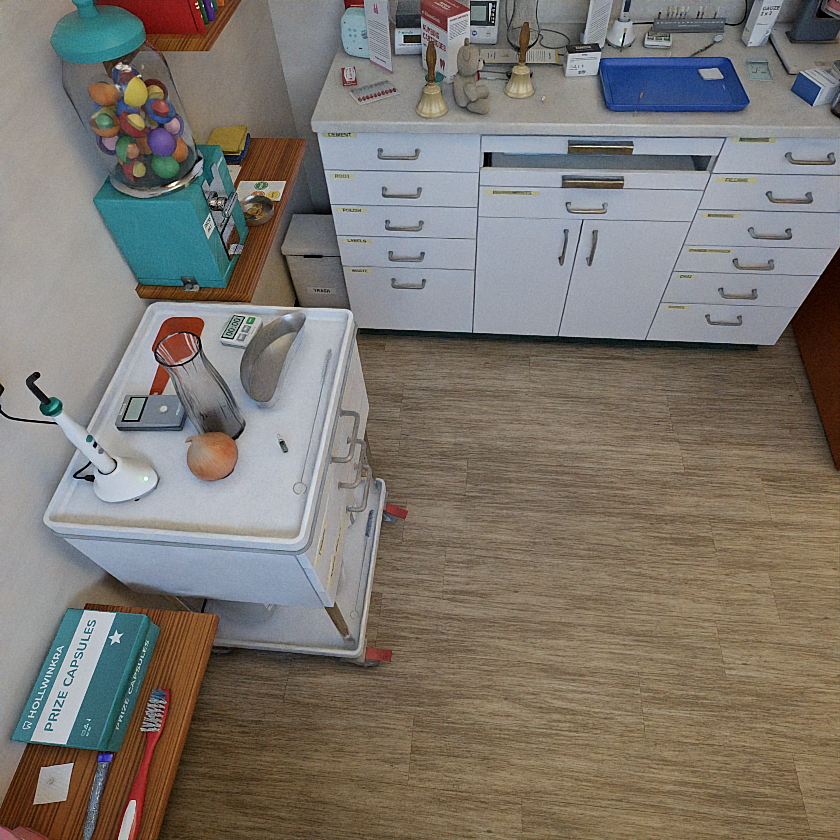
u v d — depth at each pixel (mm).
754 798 1370
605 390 2062
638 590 1657
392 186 1653
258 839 1364
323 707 1518
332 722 1498
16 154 873
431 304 2012
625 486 1845
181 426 999
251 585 1053
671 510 1792
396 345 2223
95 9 863
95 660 957
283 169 1413
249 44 1688
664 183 1568
